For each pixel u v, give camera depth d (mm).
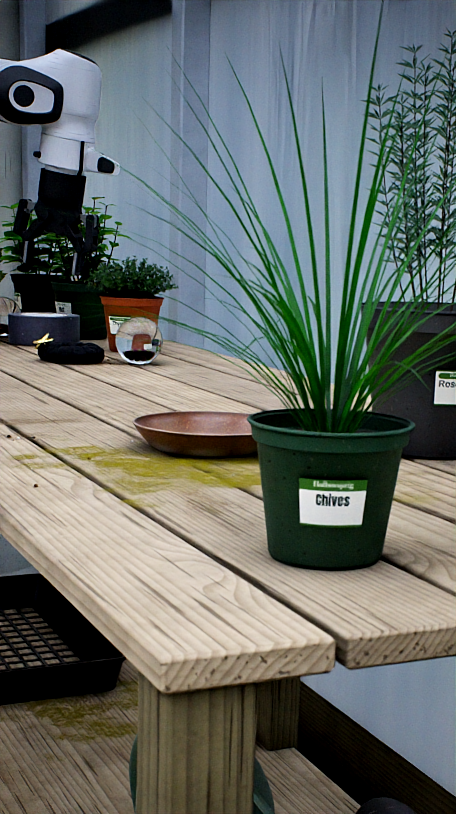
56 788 1723
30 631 2375
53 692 2039
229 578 750
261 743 1888
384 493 772
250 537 851
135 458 1125
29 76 1957
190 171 2477
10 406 1411
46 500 943
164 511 920
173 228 2521
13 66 1959
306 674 645
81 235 2103
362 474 754
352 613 689
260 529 875
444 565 796
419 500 988
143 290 2008
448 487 1043
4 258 2473
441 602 716
